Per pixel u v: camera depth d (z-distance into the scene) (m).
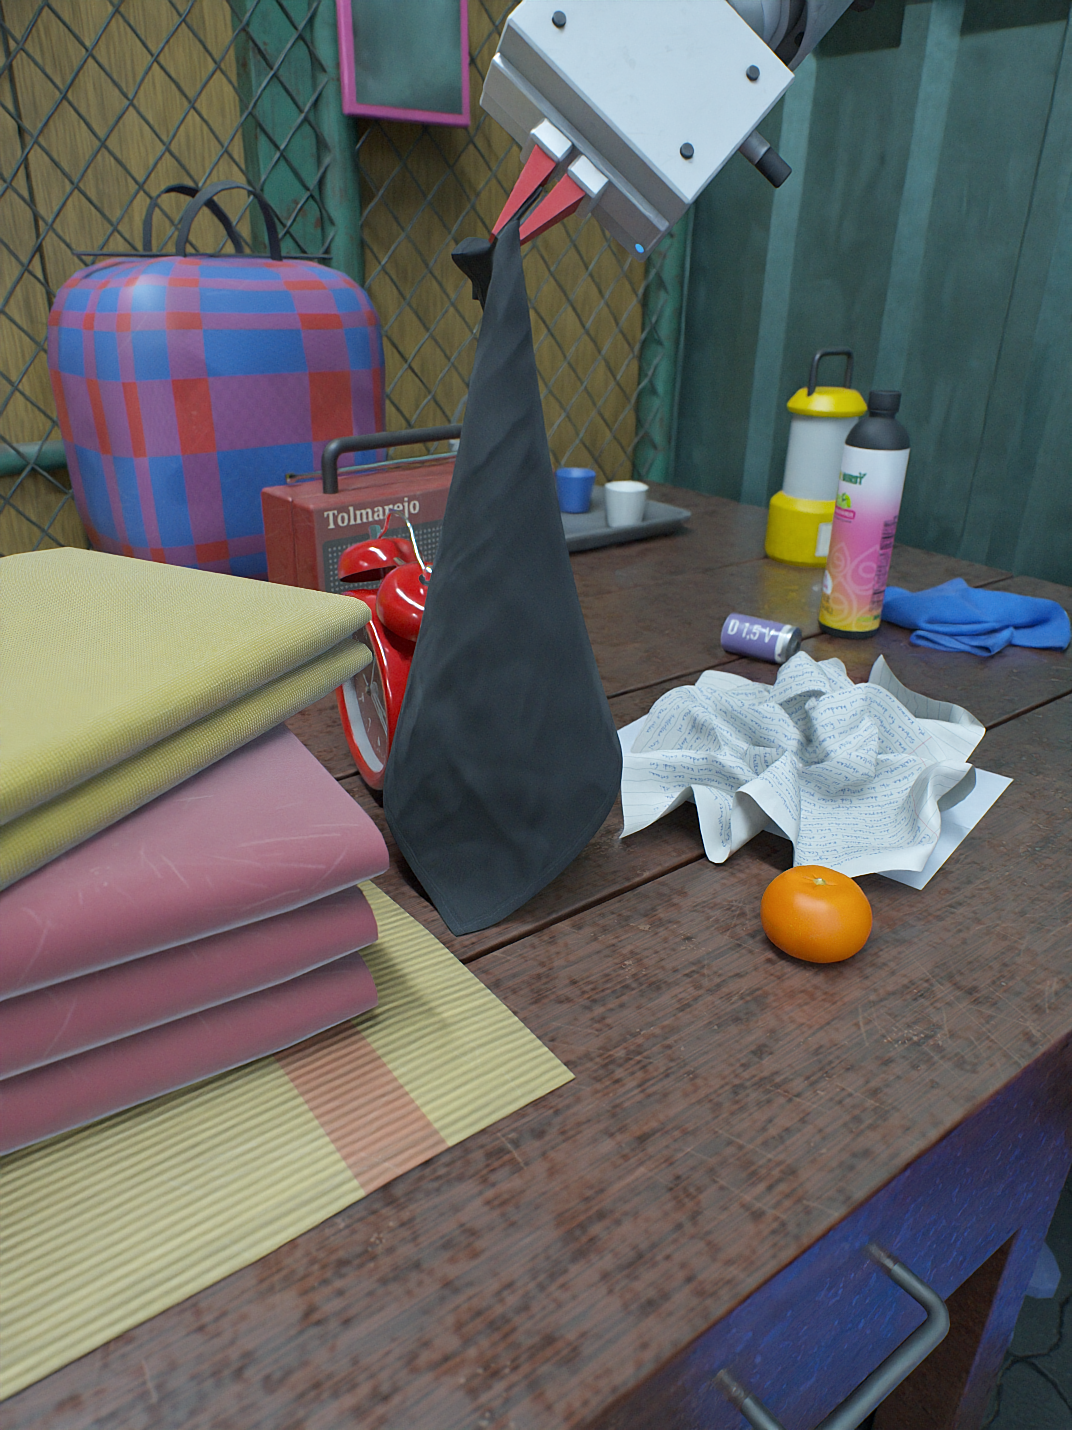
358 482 0.799
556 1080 0.410
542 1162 0.374
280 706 0.456
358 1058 0.414
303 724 0.715
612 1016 0.447
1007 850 0.580
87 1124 0.380
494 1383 0.301
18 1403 0.293
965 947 0.497
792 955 0.480
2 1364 0.301
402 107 1.102
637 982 0.468
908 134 1.167
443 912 0.511
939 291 1.213
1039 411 1.144
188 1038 0.383
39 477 1.106
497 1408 0.294
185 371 0.851
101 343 0.826
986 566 1.220
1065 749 0.702
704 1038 0.435
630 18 0.422
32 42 0.967
